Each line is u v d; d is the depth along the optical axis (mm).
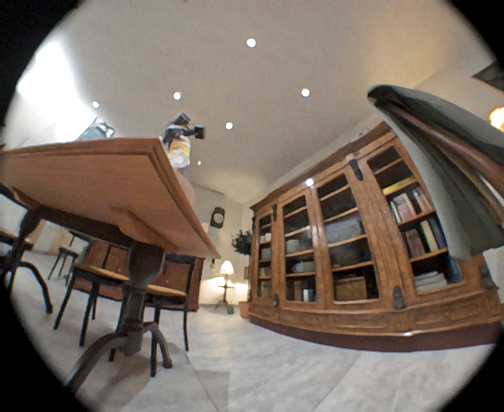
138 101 1455
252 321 1511
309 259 1742
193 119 1870
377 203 972
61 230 1751
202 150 2409
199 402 250
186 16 728
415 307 490
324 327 871
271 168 2820
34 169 128
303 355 689
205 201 3253
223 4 687
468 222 152
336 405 231
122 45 767
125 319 274
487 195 131
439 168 233
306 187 1678
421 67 873
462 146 144
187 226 379
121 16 500
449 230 192
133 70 1071
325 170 1535
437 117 207
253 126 2033
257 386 394
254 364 596
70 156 130
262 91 1569
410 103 291
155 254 421
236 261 3133
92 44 586
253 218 2334
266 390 366
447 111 160
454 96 677
